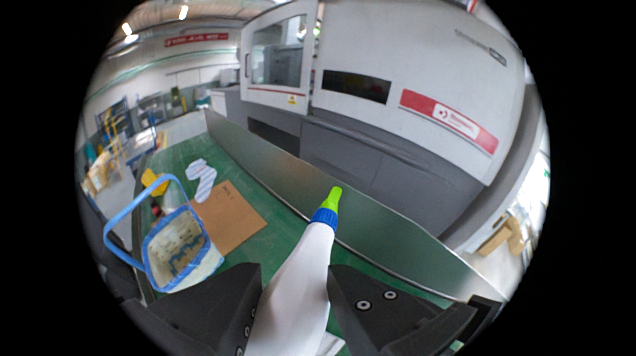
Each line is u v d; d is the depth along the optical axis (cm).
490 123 37.6
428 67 55.6
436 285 17.5
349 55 85.4
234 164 56.2
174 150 59.6
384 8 47.9
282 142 221.7
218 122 59.3
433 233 97.8
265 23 106.1
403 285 22.5
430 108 67.5
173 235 19.8
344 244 33.0
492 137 39.1
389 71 74.4
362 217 25.5
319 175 28.3
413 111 76.6
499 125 31.7
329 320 17.2
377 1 46.5
